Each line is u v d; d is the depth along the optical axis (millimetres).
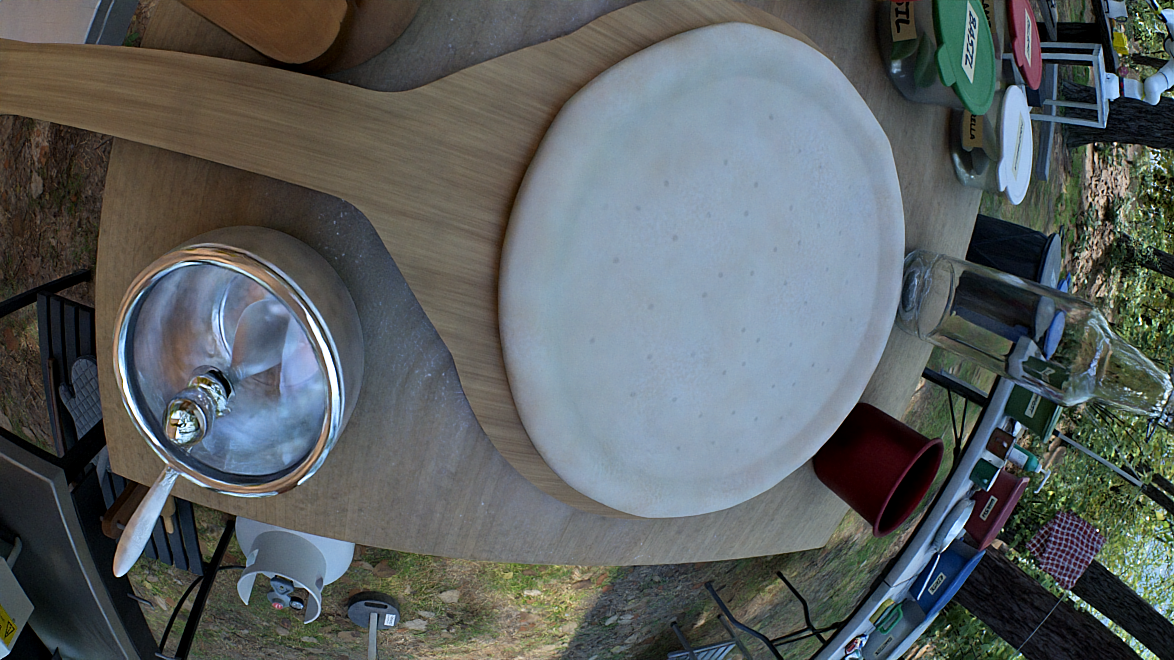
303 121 124
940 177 255
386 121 135
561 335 180
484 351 182
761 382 235
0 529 183
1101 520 6491
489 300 175
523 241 153
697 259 192
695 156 174
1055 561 1031
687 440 230
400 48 137
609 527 257
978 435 901
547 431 182
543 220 150
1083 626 1242
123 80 87
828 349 247
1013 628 1810
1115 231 3478
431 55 141
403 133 139
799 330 231
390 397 185
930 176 250
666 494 226
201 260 90
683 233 185
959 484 917
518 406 180
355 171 137
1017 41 170
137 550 85
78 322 532
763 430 251
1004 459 830
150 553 731
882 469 241
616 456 214
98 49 75
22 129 417
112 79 84
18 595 142
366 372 178
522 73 146
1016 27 165
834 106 180
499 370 187
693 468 238
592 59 152
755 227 198
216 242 95
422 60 141
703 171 178
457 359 179
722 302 207
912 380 329
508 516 229
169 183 121
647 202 175
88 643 281
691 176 177
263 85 113
